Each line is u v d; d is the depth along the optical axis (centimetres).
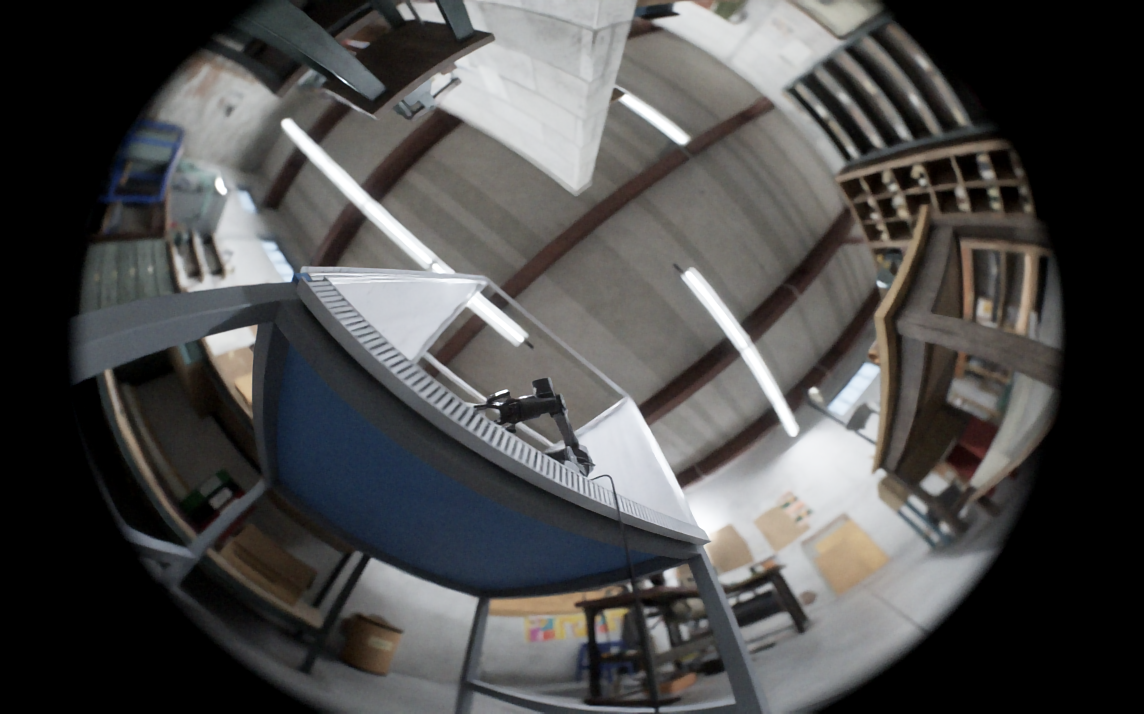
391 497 34.6
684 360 268.3
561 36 25.4
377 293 49.0
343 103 134.8
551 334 123.1
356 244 222.7
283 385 27.1
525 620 85.8
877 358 44.5
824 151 110.0
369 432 29.0
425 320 95.5
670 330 257.4
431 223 220.6
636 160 201.1
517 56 39.3
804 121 97.8
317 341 20.6
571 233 198.4
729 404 289.4
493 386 277.4
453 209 216.9
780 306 216.4
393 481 32.7
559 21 19.6
